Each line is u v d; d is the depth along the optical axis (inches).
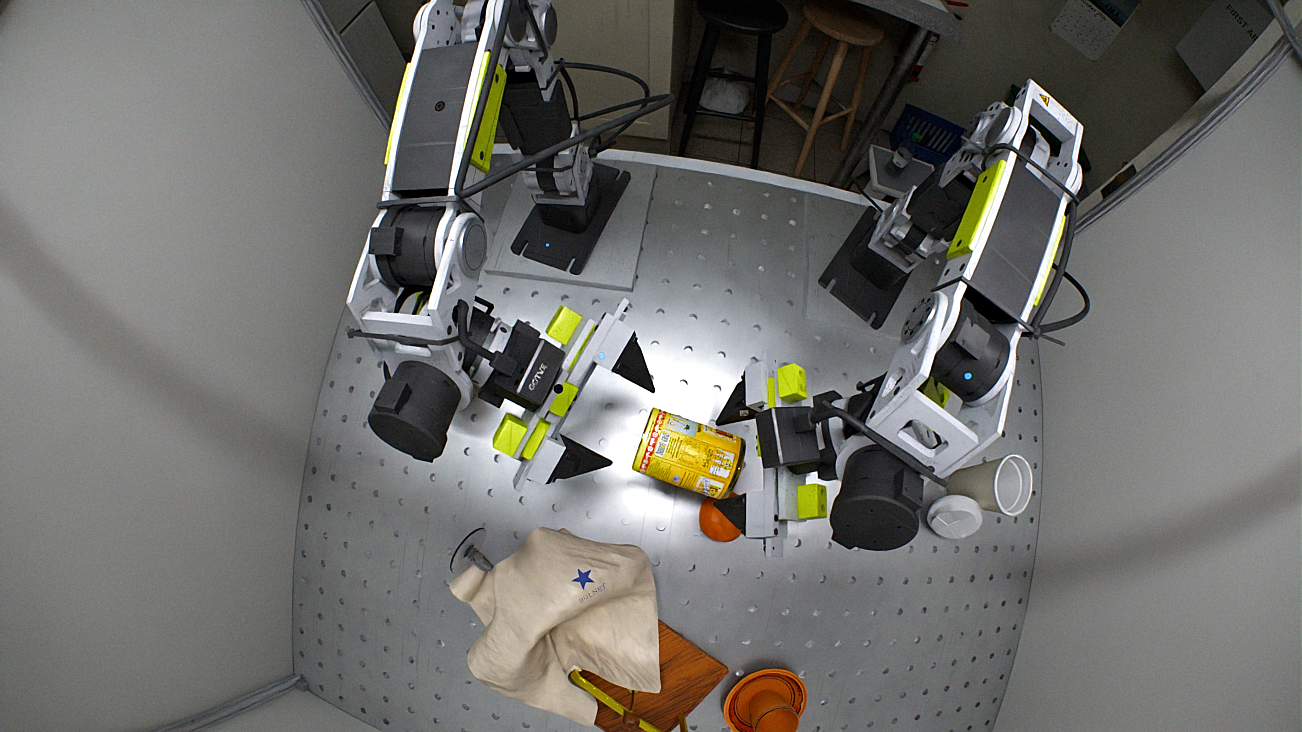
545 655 20.01
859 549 22.54
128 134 6.35
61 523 4.54
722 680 20.71
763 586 22.08
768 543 13.95
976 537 22.37
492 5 8.67
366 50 46.71
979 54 43.23
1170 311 12.36
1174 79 17.25
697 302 25.99
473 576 20.71
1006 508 18.76
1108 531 15.48
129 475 9.19
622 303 14.99
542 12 11.28
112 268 7.61
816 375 24.95
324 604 21.06
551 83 14.75
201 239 12.71
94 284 6.72
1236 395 7.08
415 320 10.07
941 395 12.01
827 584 22.02
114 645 5.68
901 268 22.63
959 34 27.40
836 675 20.57
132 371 9.52
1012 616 20.78
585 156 21.16
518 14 9.51
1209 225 8.37
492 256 25.99
